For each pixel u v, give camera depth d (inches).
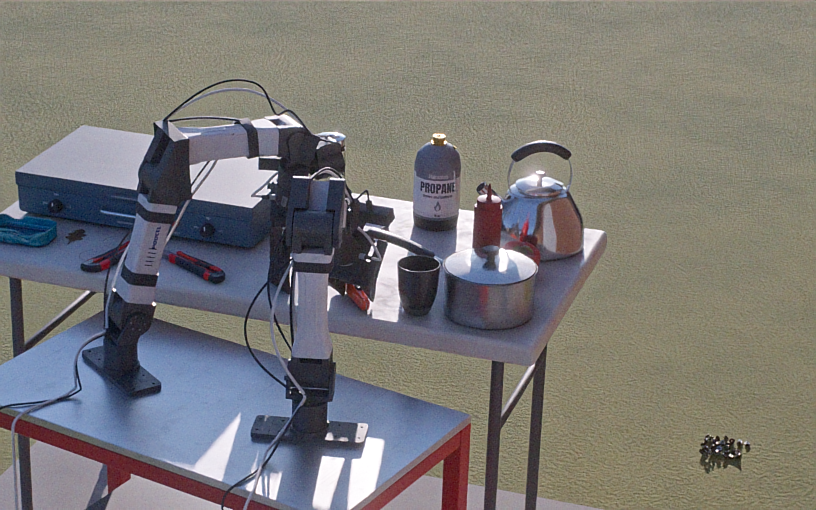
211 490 131.52
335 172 139.44
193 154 139.32
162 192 138.74
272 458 133.70
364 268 147.23
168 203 139.29
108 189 159.88
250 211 156.49
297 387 134.67
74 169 162.79
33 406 138.92
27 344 163.86
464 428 139.87
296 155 142.95
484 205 150.63
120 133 171.00
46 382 142.85
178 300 151.86
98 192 160.29
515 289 145.19
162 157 138.77
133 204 159.67
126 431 136.52
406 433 137.52
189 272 154.06
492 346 144.76
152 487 153.94
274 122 143.63
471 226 164.45
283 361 147.16
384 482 131.23
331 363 135.55
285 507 128.40
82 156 165.60
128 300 141.38
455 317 146.84
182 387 142.81
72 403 140.03
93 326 151.62
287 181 144.43
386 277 154.37
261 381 144.06
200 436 136.20
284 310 149.22
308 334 133.84
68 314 170.03
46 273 154.78
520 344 144.28
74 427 136.81
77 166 163.44
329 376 135.30
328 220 131.08
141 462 134.14
